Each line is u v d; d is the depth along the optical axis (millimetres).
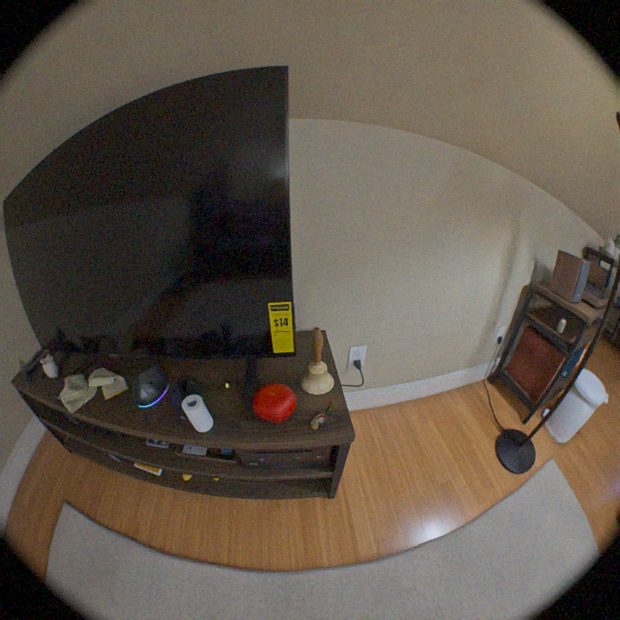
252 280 432
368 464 746
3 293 364
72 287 374
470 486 542
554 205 615
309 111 459
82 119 232
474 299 816
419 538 411
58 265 337
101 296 401
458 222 657
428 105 397
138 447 476
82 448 521
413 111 430
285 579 316
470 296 806
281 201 370
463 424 841
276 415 387
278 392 416
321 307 759
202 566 310
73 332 431
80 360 512
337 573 336
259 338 494
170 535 391
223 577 289
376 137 520
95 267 367
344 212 624
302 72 334
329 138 518
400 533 450
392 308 790
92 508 331
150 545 318
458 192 606
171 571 249
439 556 314
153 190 324
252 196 360
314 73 338
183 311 446
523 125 325
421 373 978
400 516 514
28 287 331
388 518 516
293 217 618
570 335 563
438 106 391
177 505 519
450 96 344
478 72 228
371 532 475
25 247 275
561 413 536
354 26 197
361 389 973
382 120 481
